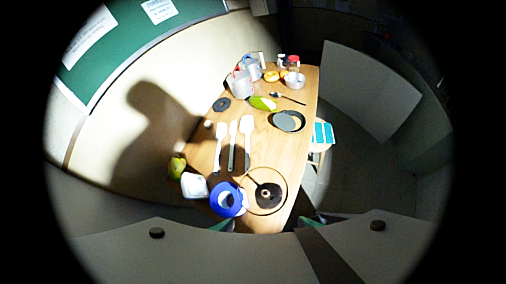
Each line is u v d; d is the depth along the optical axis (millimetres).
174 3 186
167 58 330
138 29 156
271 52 1171
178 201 593
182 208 597
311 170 1049
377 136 867
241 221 342
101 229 89
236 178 418
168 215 417
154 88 339
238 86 531
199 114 604
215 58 553
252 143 469
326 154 1075
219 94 693
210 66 548
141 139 350
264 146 450
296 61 555
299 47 2393
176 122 489
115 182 258
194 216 583
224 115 587
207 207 389
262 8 537
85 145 139
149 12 141
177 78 414
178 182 470
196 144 545
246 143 465
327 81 1129
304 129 441
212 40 475
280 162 406
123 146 283
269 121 499
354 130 1088
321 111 1324
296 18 1667
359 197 777
